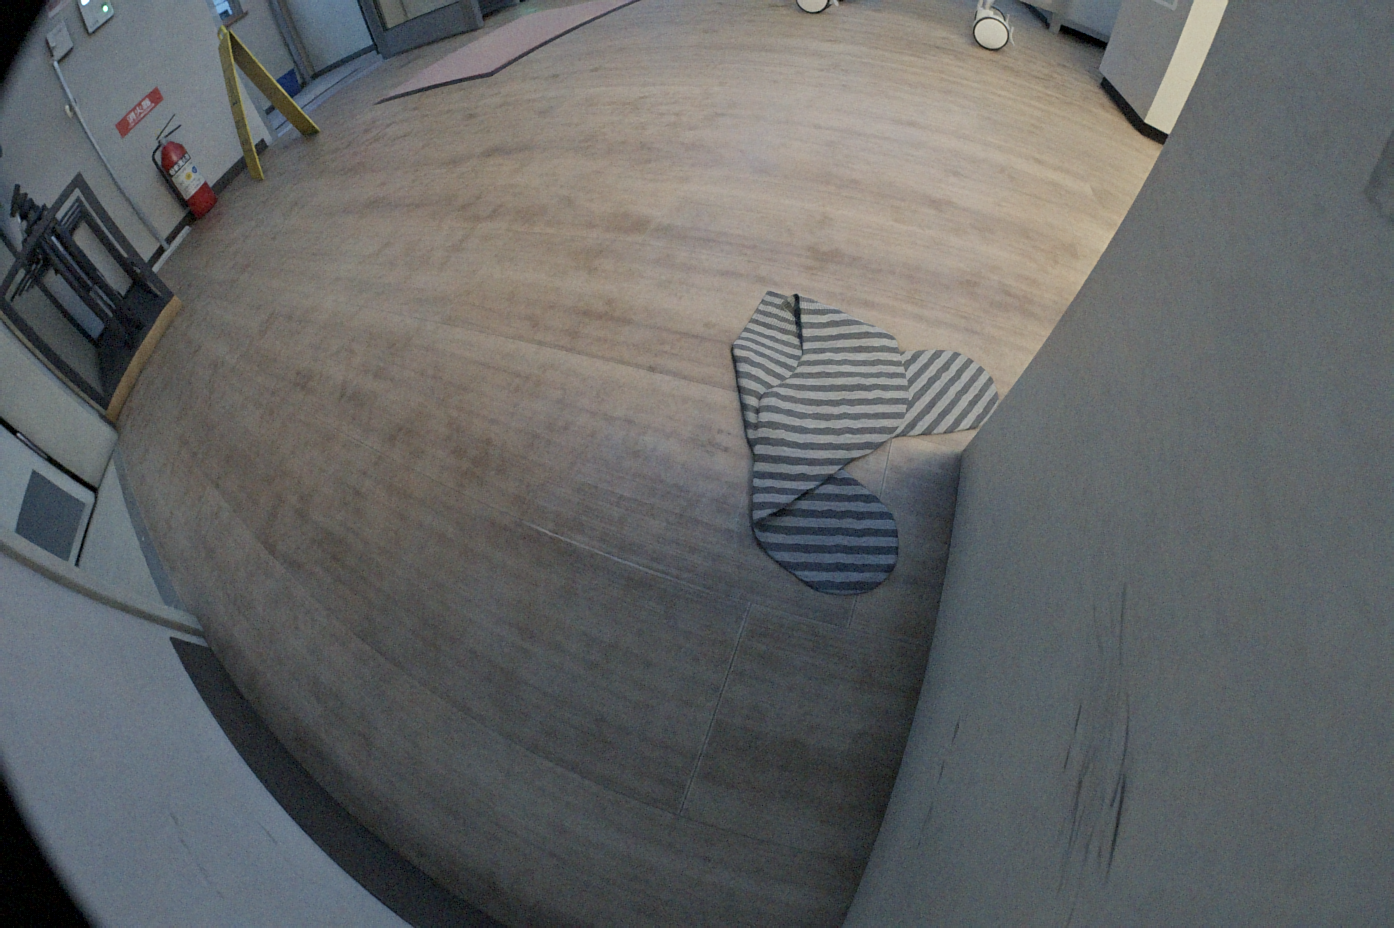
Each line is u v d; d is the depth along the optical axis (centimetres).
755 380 36.4
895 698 26.3
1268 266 6.8
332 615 27.3
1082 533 14.7
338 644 26.2
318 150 82.7
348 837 16.4
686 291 42.9
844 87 69.2
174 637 18.5
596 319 41.4
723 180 52.4
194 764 9.9
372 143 74.4
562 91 73.1
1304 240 5.4
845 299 42.3
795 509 32.4
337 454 34.7
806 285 43.1
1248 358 7.6
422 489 33.2
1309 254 5.3
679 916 18.9
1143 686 8.6
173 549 27.5
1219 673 6.2
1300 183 5.2
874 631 28.5
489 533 31.6
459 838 20.2
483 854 19.8
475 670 26.6
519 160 58.5
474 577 29.9
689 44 85.1
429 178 59.3
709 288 43.0
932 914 11.6
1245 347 7.8
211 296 52.6
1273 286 6.7
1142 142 71.4
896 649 27.9
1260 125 6.1
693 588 30.0
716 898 19.7
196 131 68.2
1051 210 51.8
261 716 21.4
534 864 20.0
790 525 31.9
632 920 18.5
